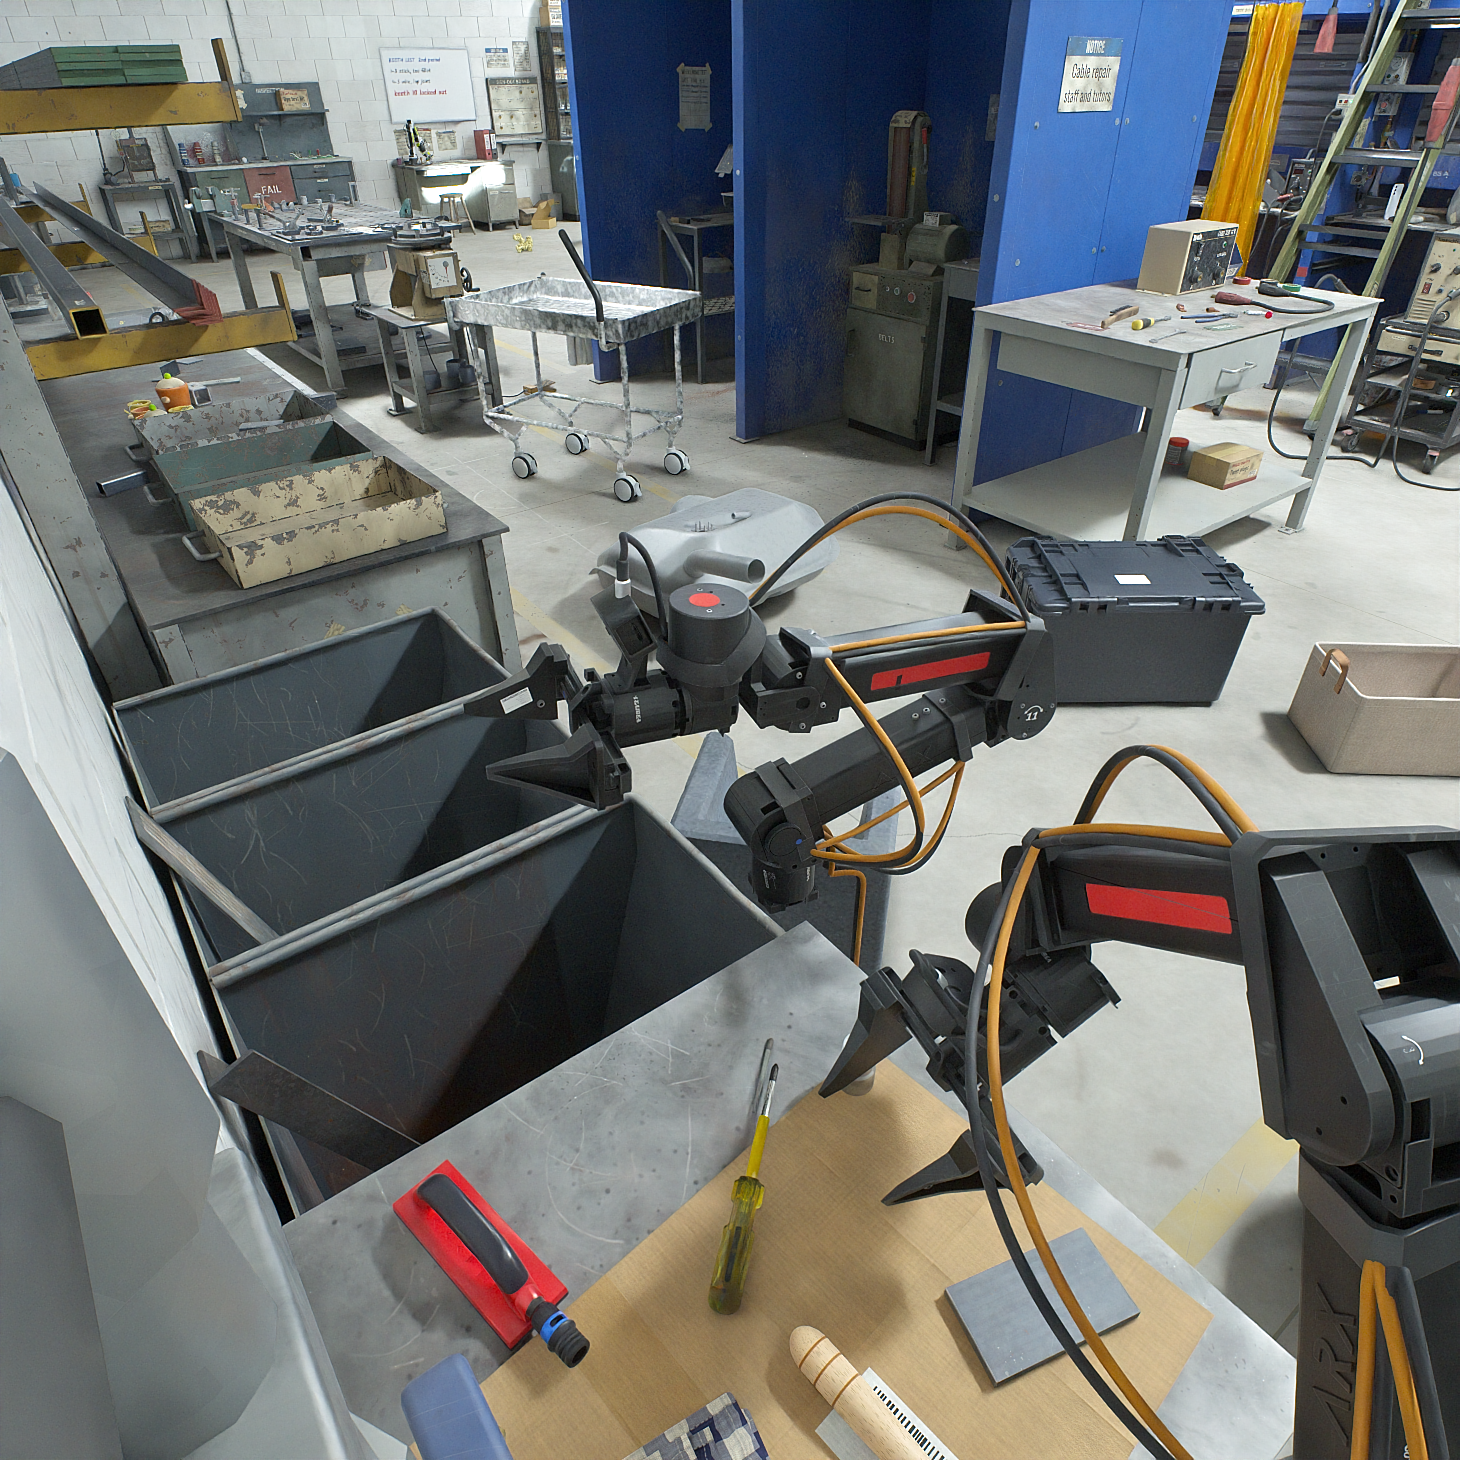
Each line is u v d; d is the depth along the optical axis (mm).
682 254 3981
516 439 4330
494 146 11548
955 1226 653
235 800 1212
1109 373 2943
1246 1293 1431
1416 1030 343
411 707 1674
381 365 6215
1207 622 2591
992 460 3755
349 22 10341
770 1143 707
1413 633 3103
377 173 11199
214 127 10038
